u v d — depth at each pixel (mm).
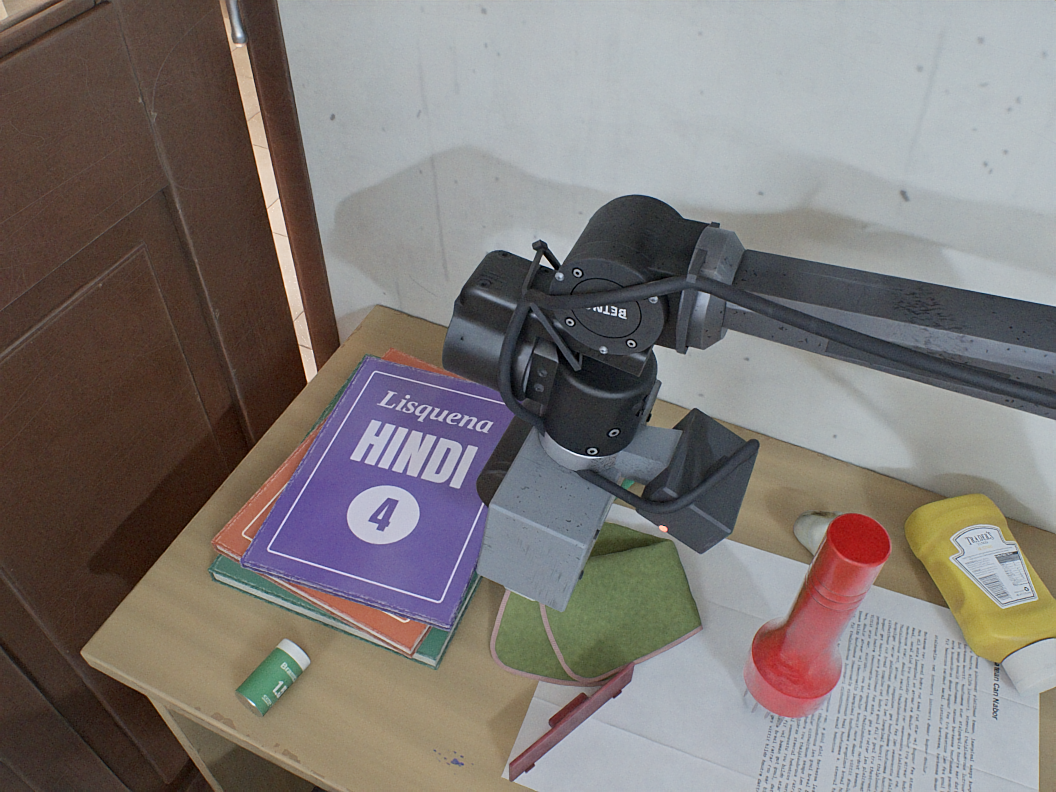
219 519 720
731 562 698
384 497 693
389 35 675
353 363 840
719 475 464
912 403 699
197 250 781
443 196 764
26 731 791
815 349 388
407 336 865
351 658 641
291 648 617
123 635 650
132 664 635
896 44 525
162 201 738
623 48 602
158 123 689
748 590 681
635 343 416
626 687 628
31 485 708
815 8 531
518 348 465
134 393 781
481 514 684
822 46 544
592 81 629
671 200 668
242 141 784
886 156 574
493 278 457
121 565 846
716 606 672
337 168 795
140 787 1020
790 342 391
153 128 687
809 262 400
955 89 527
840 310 376
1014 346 353
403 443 730
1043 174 538
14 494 695
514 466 505
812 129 583
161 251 758
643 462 499
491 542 510
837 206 613
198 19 688
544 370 472
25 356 659
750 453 458
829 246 637
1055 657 600
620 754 596
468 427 742
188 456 883
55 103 599
